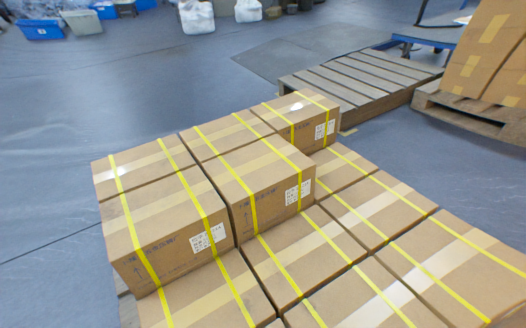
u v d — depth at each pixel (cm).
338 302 70.4
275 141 97.1
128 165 93.3
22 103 255.2
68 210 147.6
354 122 184.7
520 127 154.0
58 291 113.7
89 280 115.6
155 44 374.5
